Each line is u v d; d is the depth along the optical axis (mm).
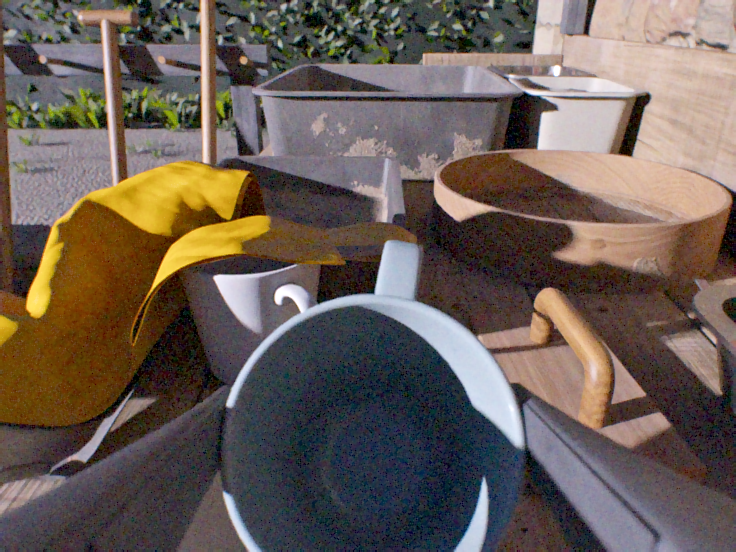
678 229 485
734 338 320
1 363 301
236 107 1445
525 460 142
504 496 143
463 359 165
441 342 168
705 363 404
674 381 384
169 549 109
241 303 333
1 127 1361
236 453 148
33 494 293
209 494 259
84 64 1376
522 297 498
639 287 502
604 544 96
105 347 359
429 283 524
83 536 82
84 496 93
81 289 337
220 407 147
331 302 157
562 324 345
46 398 320
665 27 839
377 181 753
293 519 177
